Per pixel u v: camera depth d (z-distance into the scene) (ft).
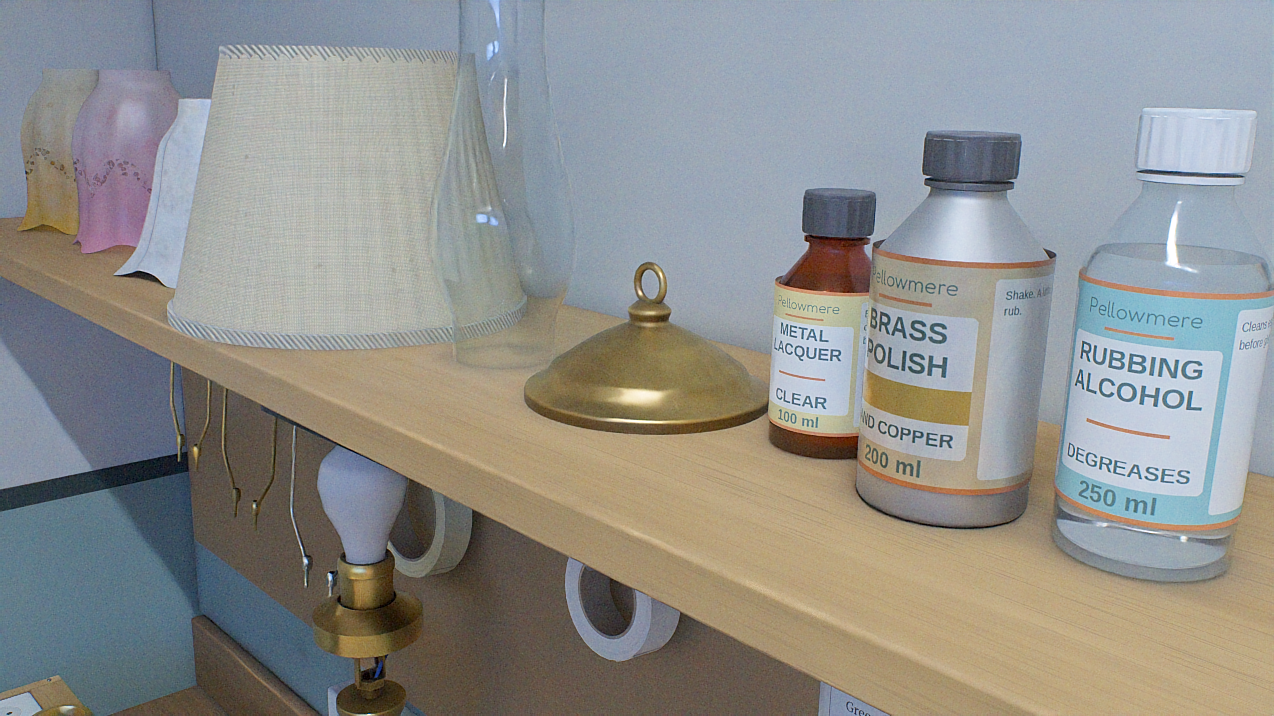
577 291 2.526
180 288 2.235
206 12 3.737
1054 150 1.662
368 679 2.590
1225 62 1.474
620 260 2.404
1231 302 1.084
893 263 1.268
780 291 1.517
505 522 1.454
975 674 0.974
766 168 2.071
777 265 2.086
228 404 3.873
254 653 4.251
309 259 2.077
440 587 2.997
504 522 1.455
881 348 1.301
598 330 2.282
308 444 3.458
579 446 1.557
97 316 2.548
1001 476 1.280
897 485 1.307
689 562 1.205
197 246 2.186
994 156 1.236
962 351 1.239
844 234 1.474
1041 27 1.649
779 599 1.117
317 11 3.196
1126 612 1.096
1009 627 1.060
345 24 3.094
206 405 4.021
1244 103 1.464
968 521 1.286
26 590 4.145
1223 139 1.086
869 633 1.044
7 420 3.992
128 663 4.462
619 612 2.448
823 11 1.927
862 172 1.917
